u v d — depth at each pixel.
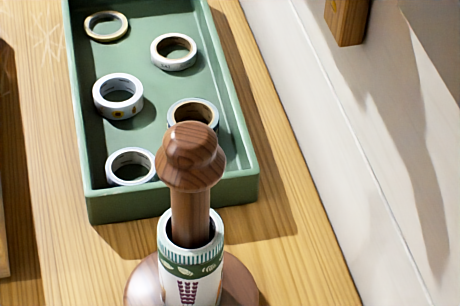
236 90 0.708
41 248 0.596
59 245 0.598
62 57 0.731
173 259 0.493
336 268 0.591
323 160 0.615
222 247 0.503
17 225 0.609
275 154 0.661
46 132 0.671
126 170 0.639
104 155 0.648
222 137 0.664
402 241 0.487
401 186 0.474
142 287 0.557
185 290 0.514
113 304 0.567
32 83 0.708
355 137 0.541
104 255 0.594
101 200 0.590
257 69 0.726
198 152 0.431
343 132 0.560
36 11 0.773
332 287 0.580
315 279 0.585
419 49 0.420
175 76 0.709
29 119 0.680
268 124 0.683
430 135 0.424
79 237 0.603
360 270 0.570
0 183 0.629
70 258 0.591
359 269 0.572
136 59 0.722
